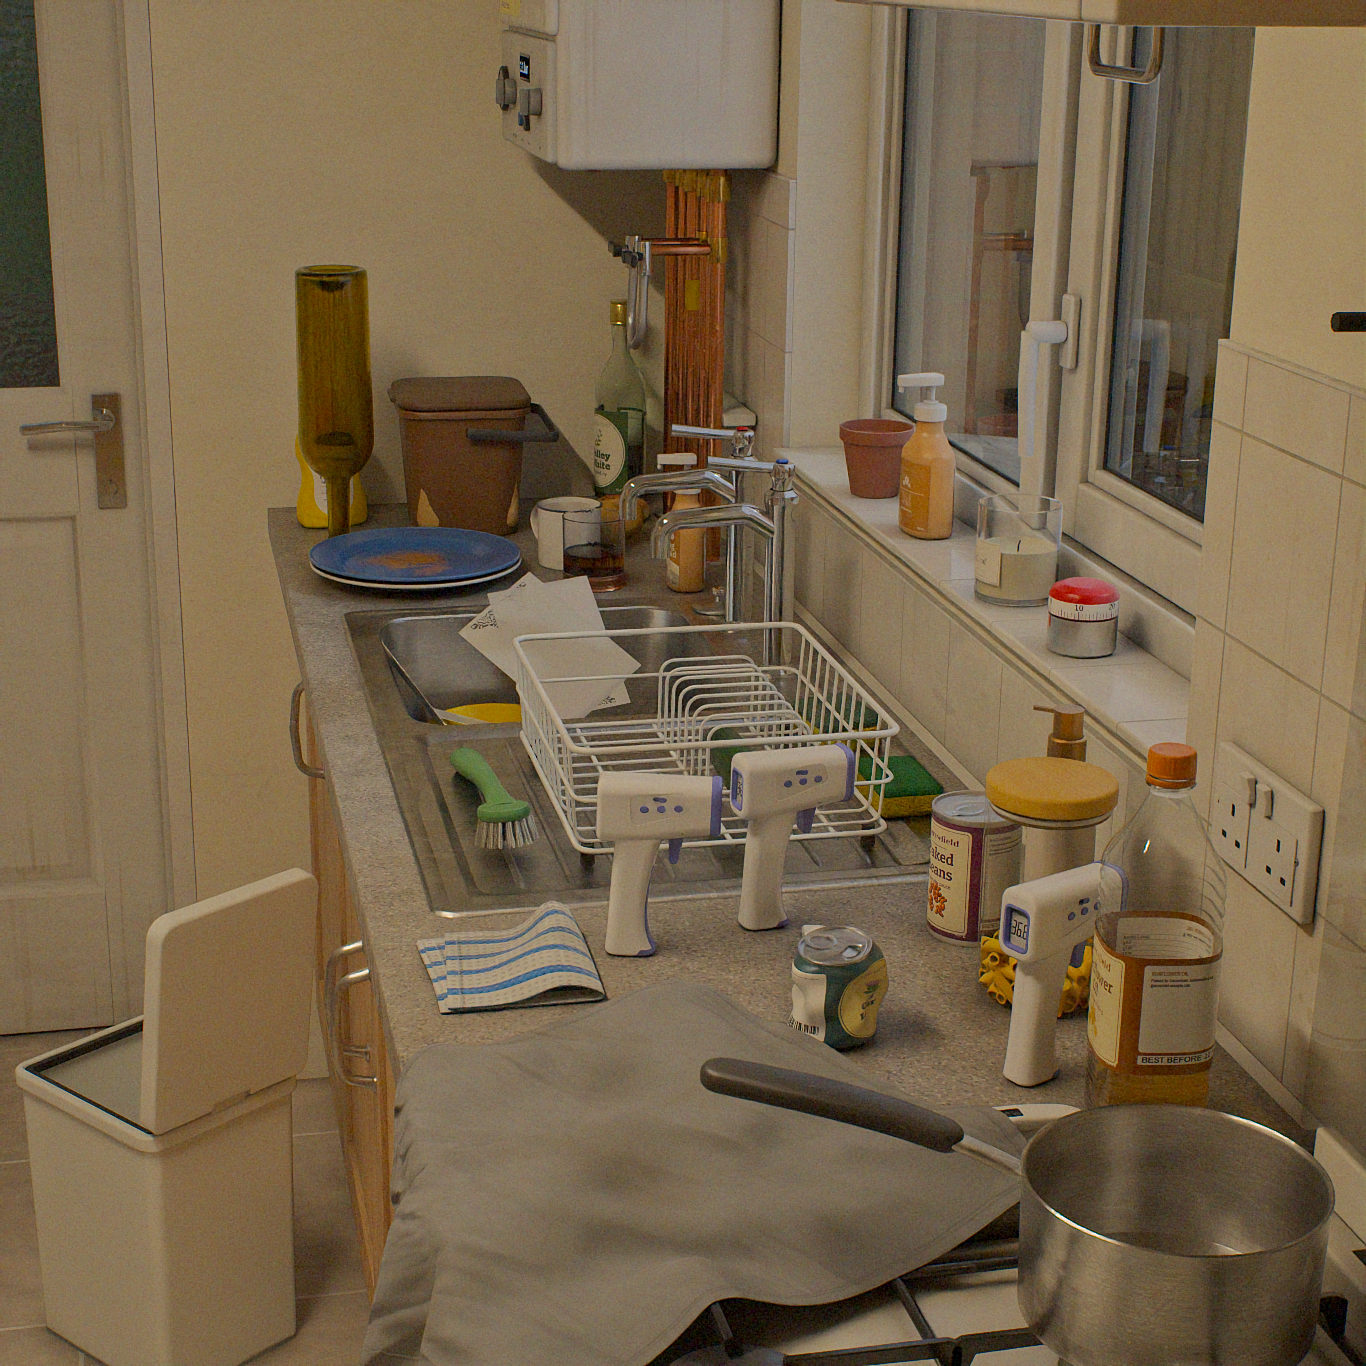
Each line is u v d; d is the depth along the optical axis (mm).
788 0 2824
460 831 2166
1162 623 2065
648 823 1852
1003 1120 1587
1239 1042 1741
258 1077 2798
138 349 3457
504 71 3106
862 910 1990
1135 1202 1469
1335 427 1552
